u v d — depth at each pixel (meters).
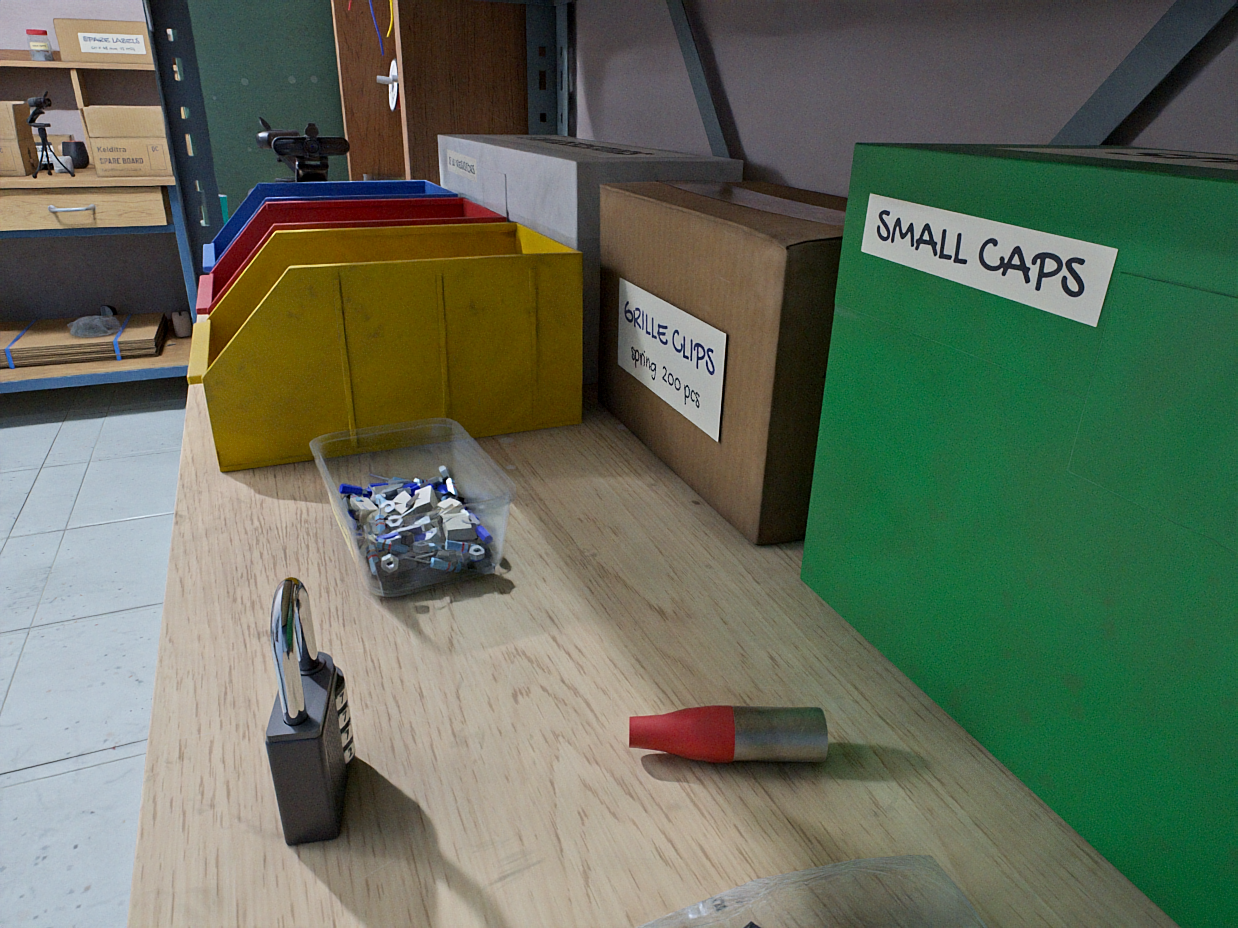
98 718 1.615
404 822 0.275
